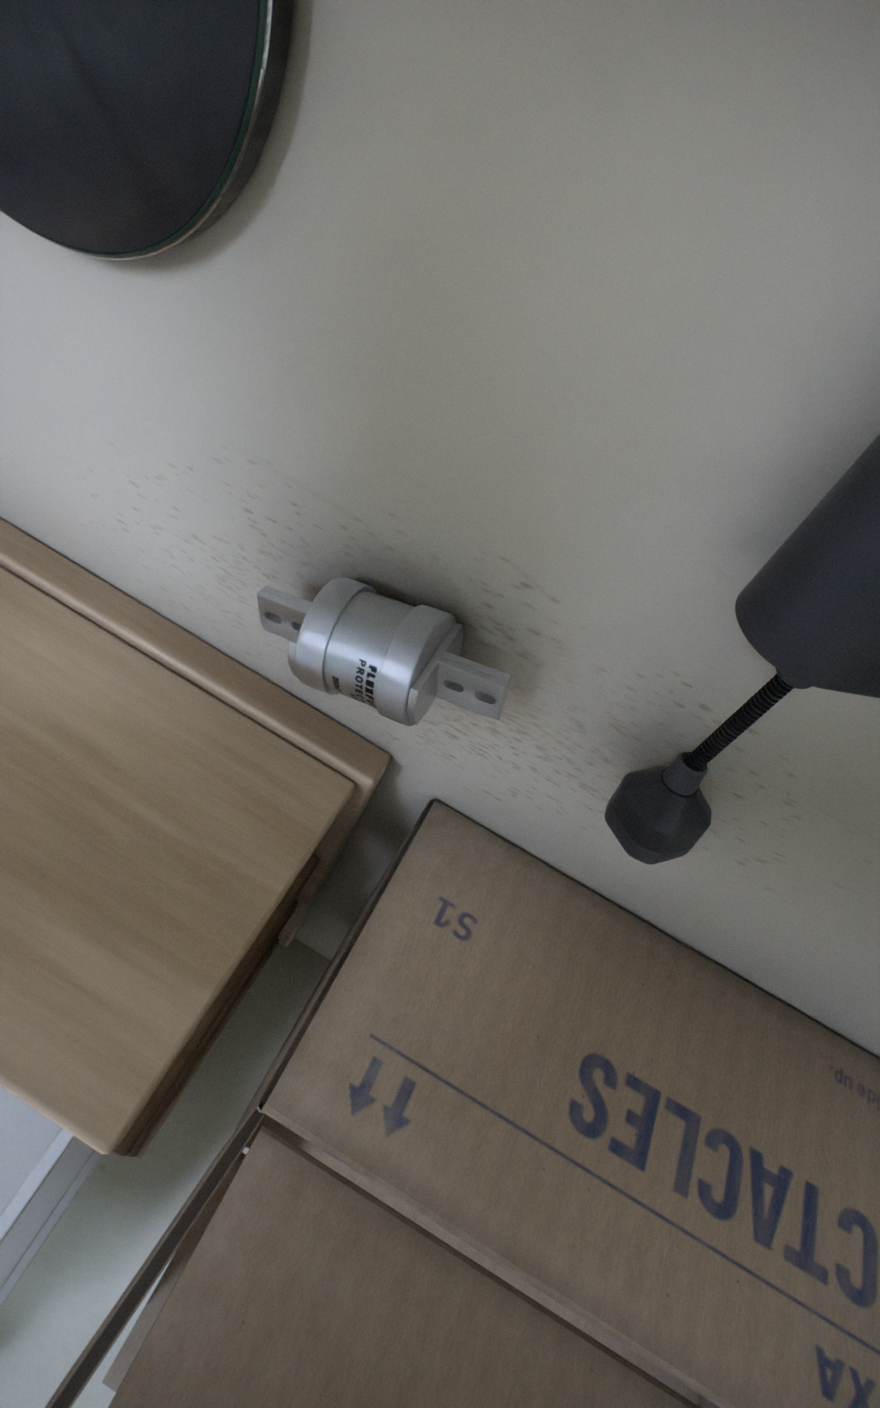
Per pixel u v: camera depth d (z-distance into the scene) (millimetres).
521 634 164
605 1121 185
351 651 157
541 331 116
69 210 131
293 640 161
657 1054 199
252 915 186
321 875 285
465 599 164
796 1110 199
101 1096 155
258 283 133
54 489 209
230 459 168
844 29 79
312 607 159
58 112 119
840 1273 178
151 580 219
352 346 133
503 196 105
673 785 150
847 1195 189
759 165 90
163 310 147
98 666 215
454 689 163
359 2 97
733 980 218
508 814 218
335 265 124
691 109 89
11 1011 159
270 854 197
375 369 134
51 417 187
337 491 160
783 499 117
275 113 111
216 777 205
